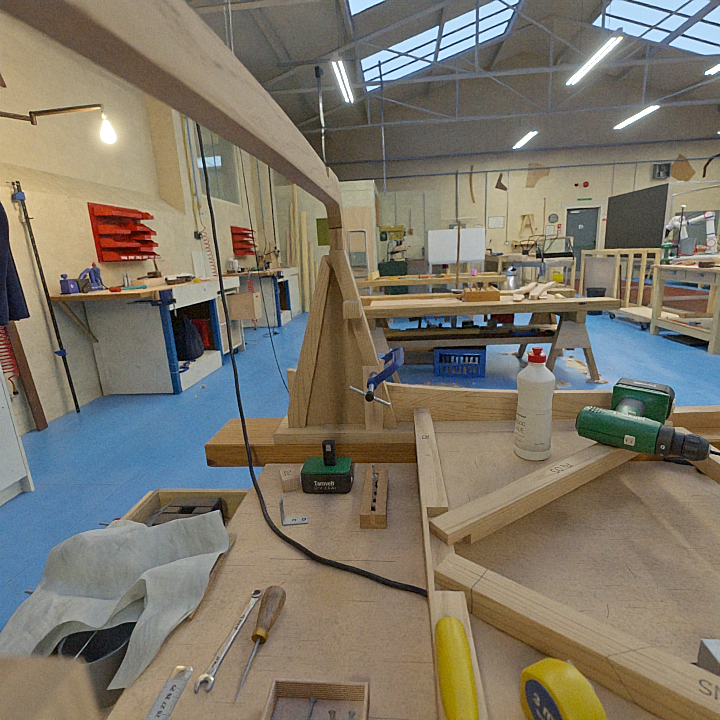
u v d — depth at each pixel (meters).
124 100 4.557
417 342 3.642
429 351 4.245
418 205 9.765
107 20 0.180
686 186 11.463
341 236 0.916
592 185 11.651
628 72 10.346
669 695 0.363
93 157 4.071
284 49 6.937
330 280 0.974
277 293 6.663
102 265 3.736
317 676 0.508
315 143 11.964
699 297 6.327
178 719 0.466
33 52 3.406
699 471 0.892
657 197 6.208
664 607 0.577
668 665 0.383
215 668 0.519
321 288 0.958
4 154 3.137
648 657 0.391
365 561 0.694
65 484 2.210
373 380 0.904
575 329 3.391
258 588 0.649
